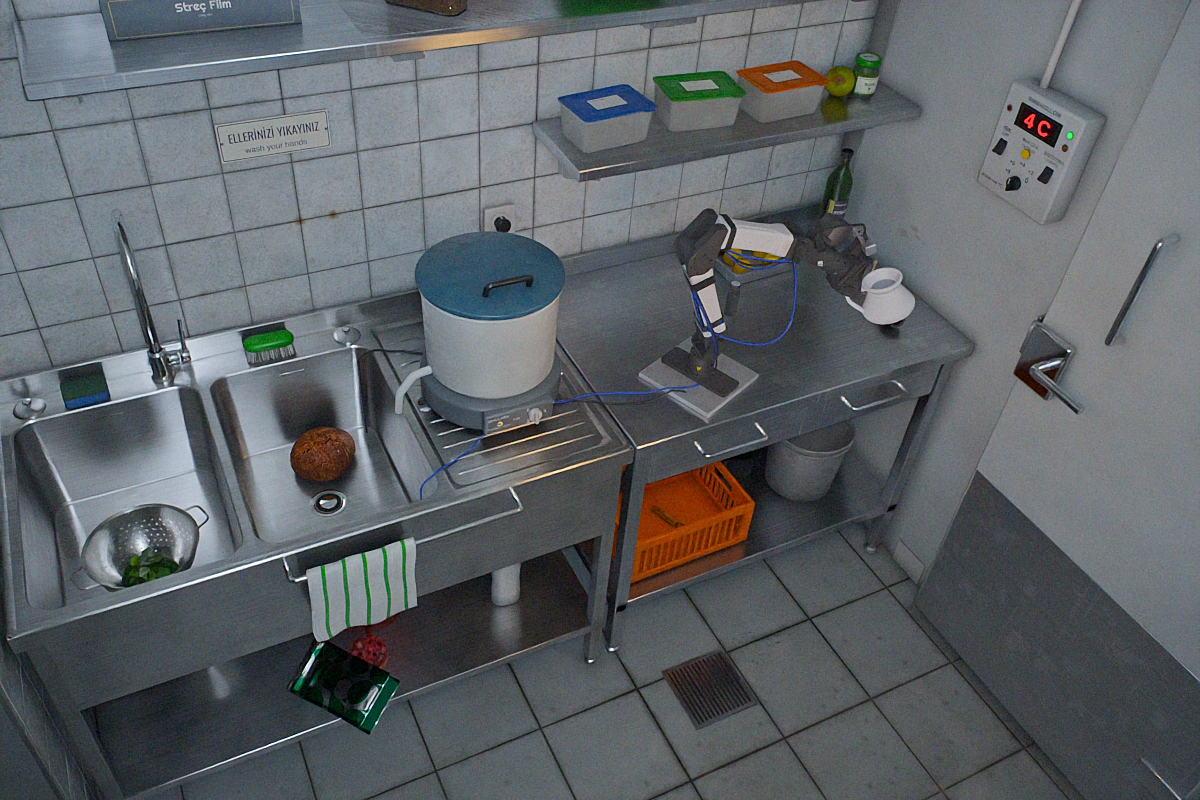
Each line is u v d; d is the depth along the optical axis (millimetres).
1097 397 2262
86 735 2085
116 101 1977
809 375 2514
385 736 2651
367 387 2562
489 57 2277
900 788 2630
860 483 3146
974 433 2755
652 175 2710
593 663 2858
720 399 2402
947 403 2823
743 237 2196
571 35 2335
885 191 2835
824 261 2305
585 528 2393
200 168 2138
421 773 2579
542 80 2375
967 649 2890
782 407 2435
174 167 2111
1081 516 2389
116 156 2043
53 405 2260
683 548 2798
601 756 2646
